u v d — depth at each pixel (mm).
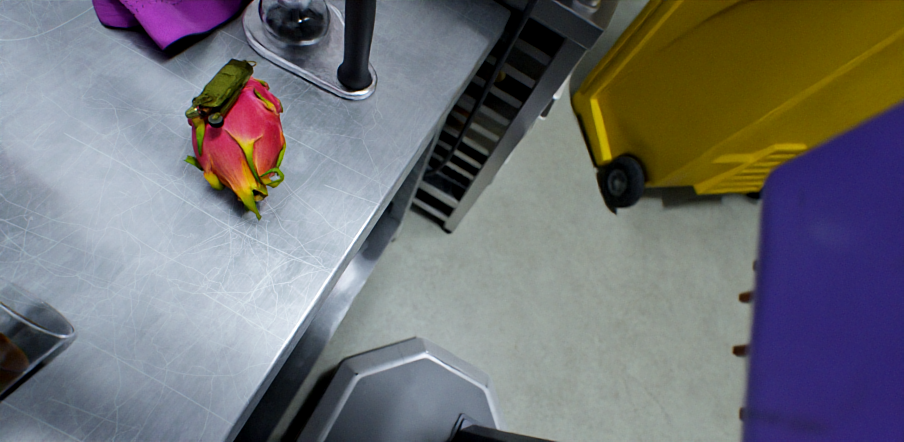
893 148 105
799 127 1177
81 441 264
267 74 411
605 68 1518
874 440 77
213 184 313
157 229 326
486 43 512
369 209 382
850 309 94
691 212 1681
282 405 871
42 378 271
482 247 1363
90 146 338
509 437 659
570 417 1215
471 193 1085
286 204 363
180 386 289
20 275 290
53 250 302
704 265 1586
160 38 365
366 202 384
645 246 1546
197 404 288
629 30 1390
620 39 1433
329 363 1102
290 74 418
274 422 855
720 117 1134
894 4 775
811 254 110
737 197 1791
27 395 266
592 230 1510
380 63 455
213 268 326
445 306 1250
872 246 97
